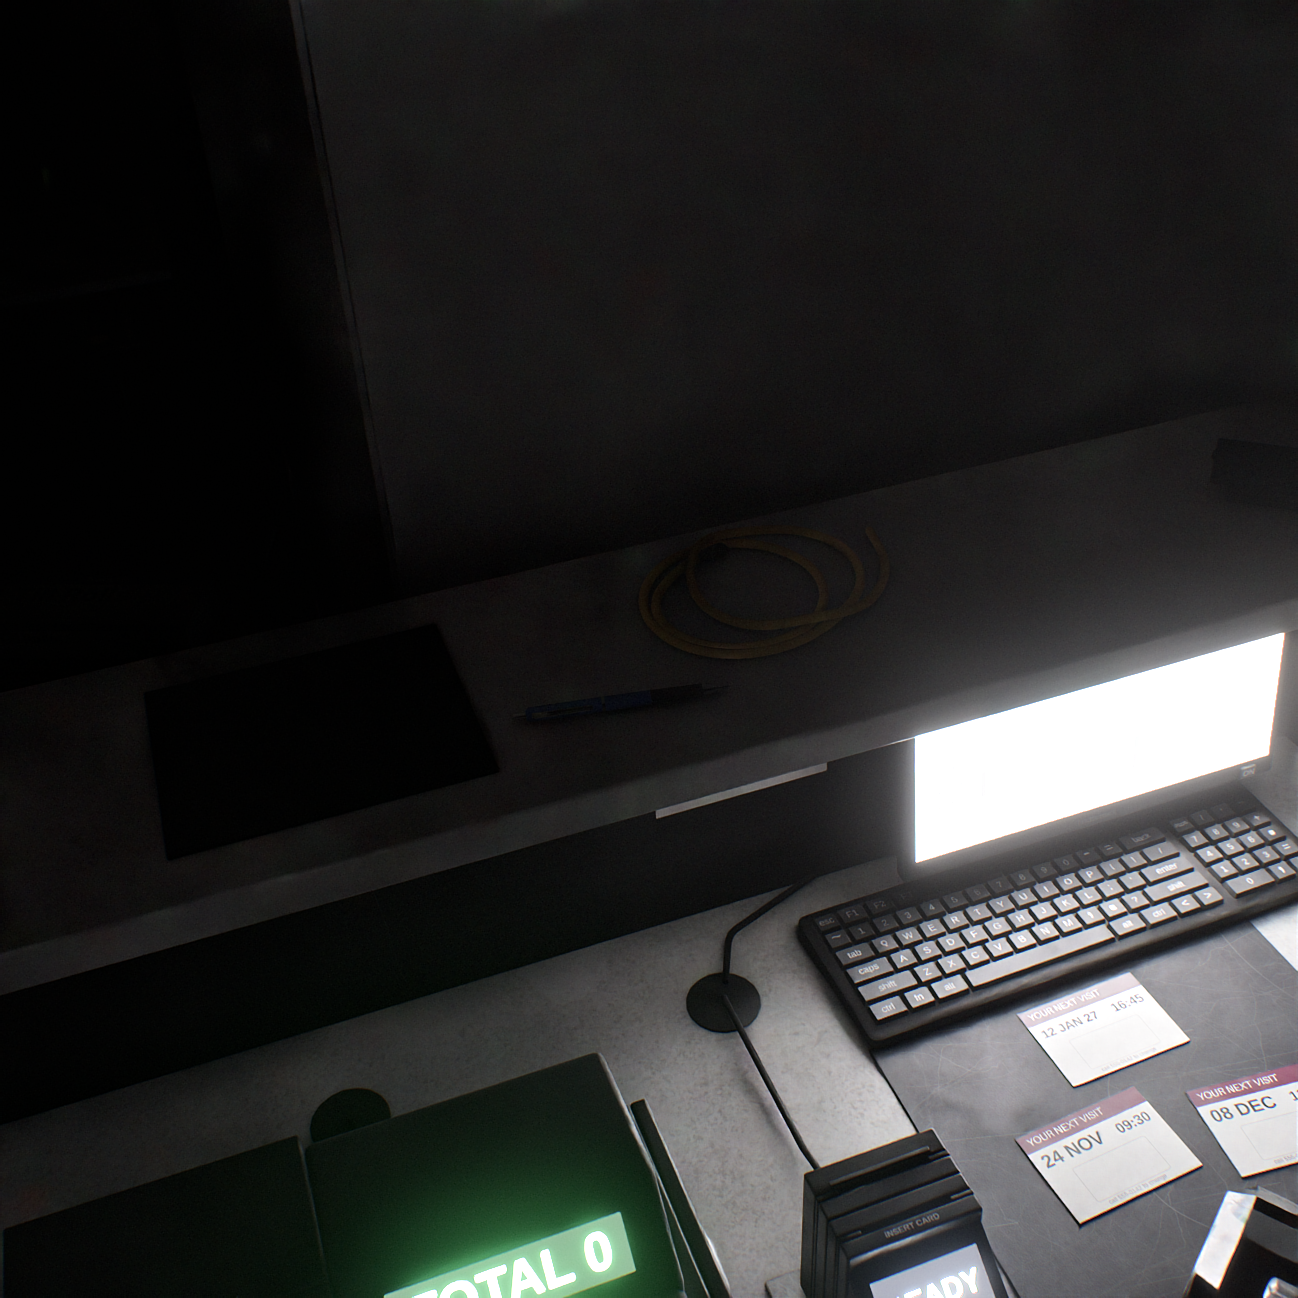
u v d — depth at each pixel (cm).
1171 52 113.0
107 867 84.5
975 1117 106.5
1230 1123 105.0
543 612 103.5
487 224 100.7
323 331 115.9
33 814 88.5
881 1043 111.4
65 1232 78.2
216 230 434.0
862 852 127.7
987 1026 113.1
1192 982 115.7
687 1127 107.2
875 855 128.6
